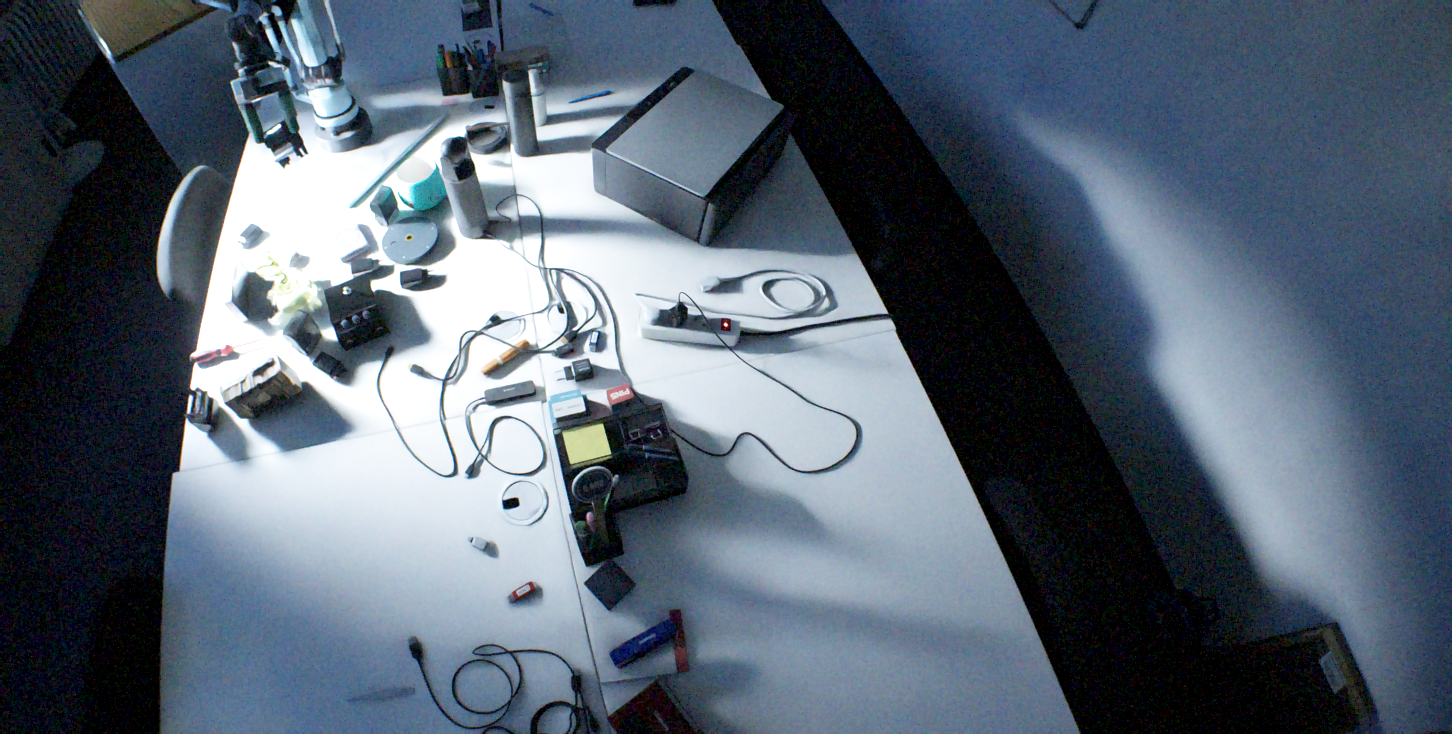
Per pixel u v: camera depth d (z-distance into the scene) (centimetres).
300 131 152.6
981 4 231.5
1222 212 150.9
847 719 92.7
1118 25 171.2
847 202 162.0
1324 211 121.4
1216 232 154.0
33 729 114.1
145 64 172.0
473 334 126.6
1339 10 105.8
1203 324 163.2
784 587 104.1
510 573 100.9
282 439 107.5
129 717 74.1
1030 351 237.3
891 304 240.7
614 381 123.2
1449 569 96.4
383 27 187.7
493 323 128.1
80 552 144.4
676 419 119.5
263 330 119.7
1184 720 161.3
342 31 184.8
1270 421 144.2
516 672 92.1
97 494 155.2
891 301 241.6
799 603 102.8
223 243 130.7
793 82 181.0
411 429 112.5
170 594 87.2
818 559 107.6
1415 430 104.8
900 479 118.2
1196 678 158.1
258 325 120.1
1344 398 122.3
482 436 113.9
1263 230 139.2
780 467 116.7
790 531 109.9
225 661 83.6
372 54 178.3
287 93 101.3
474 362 123.0
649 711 84.2
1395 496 109.9
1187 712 160.7
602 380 122.9
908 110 301.0
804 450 119.2
